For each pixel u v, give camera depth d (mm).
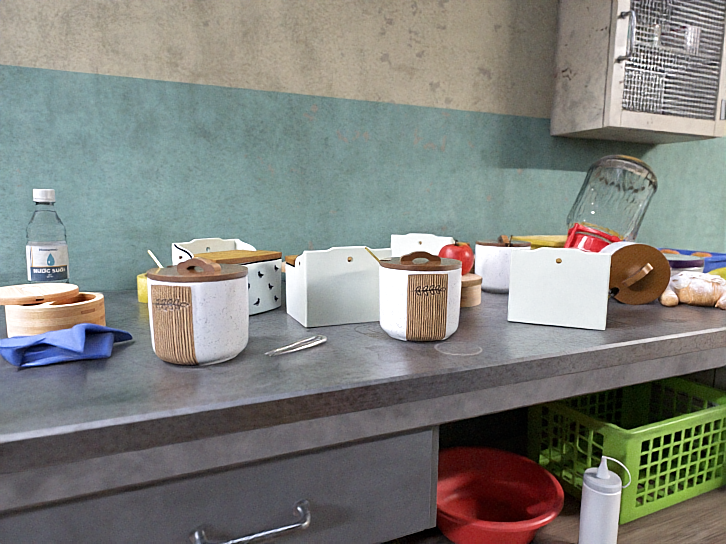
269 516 553
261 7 1148
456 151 1411
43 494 436
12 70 975
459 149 1414
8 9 960
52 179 1026
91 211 1063
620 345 713
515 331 773
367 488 601
